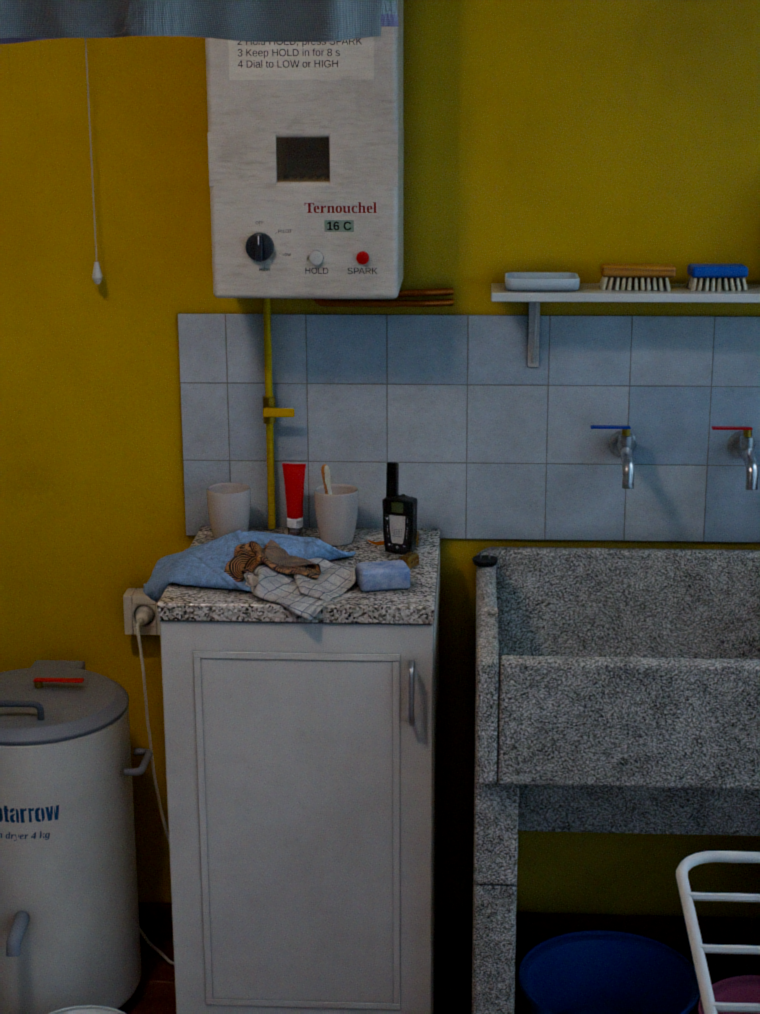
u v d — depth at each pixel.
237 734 2.800
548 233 3.000
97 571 3.224
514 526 3.145
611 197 2.976
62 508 3.193
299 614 2.706
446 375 3.073
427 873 2.851
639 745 2.582
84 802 2.956
